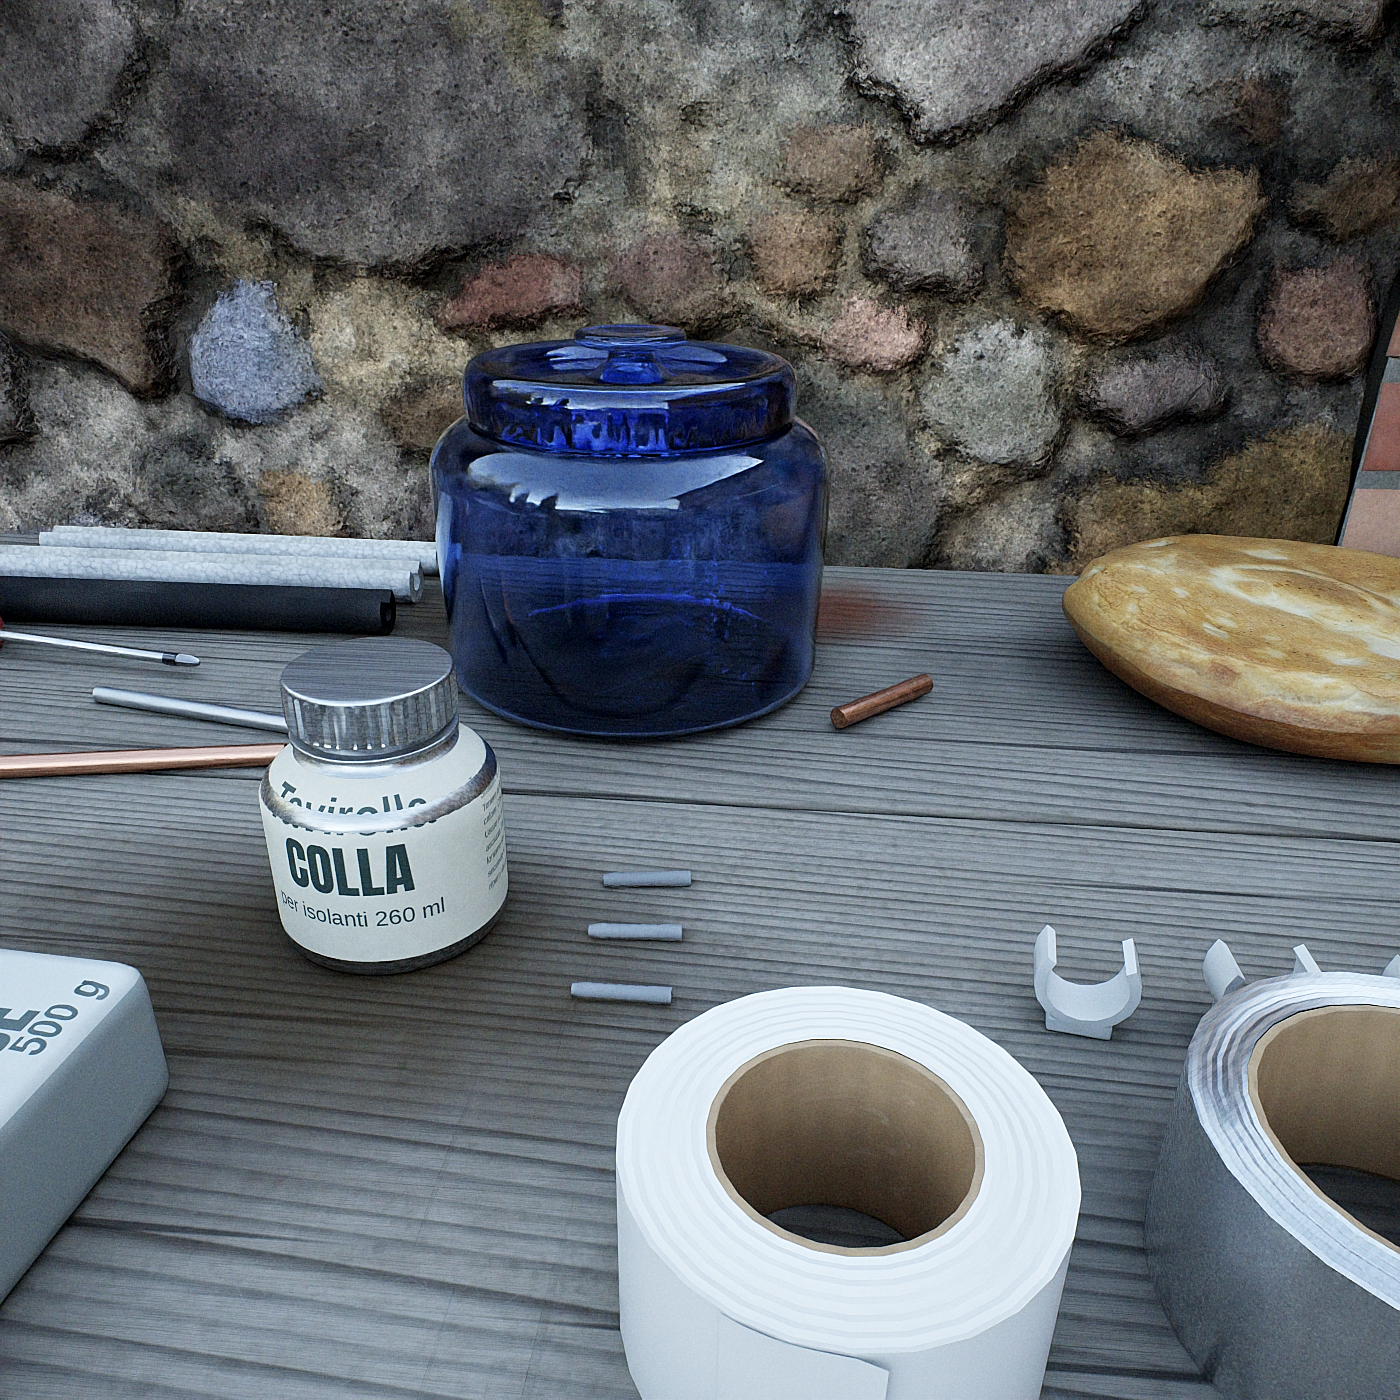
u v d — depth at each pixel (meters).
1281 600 0.528
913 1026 0.256
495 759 0.357
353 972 0.341
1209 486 0.750
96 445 0.822
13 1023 0.259
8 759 0.448
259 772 0.459
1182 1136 0.241
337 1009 0.328
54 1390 0.228
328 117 0.699
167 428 0.817
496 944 0.356
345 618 0.582
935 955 0.358
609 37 0.671
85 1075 0.260
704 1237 0.204
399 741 0.322
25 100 0.708
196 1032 0.319
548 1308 0.246
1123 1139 0.291
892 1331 0.189
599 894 0.385
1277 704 0.460
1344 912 0.382
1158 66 0.659
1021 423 0.743
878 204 0.697
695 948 0.359
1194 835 0.425
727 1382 0.198
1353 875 0.402
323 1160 0.281
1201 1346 0.234
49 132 0.717
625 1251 0.219
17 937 0.360
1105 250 0.685
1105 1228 0.266
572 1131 0.291
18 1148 0.240
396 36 0.678
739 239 0.712
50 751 0.473
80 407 0.815
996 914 0.378
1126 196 0.673
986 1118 0.230
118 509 0.834
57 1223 0.255
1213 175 0.670
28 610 0.592
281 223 0.730
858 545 0.796
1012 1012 0.334
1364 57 0.645
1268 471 0.744
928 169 0.687
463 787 0.335
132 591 0.601
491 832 0.349
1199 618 0.506
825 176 0.690
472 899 0.346
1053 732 0.502
